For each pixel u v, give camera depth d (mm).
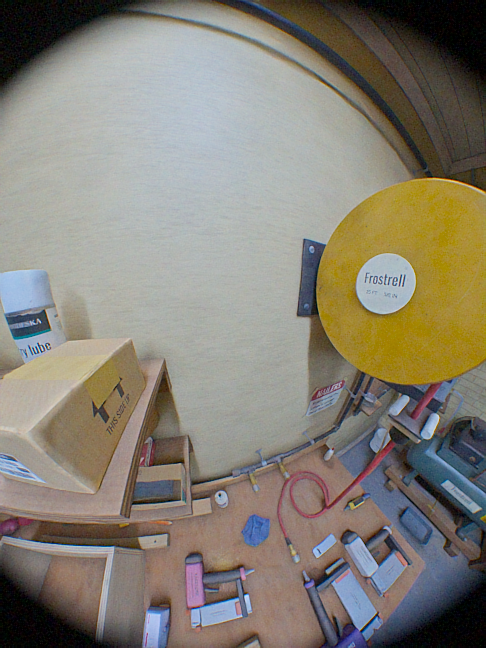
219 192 225
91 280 198
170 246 233
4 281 66
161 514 182
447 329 109
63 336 144
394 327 179
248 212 255
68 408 66
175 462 303
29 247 126
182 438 377
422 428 150
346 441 1139
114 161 140
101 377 109
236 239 268
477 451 351
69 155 102
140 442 125
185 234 234
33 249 131
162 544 257
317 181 270
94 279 199
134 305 243
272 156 222
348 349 268
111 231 185
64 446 54
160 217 208
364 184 312
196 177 201
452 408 718
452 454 480
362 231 203
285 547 291
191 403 358
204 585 166
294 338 401
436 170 441
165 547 261
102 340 160
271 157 222
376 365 210
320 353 465
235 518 400
